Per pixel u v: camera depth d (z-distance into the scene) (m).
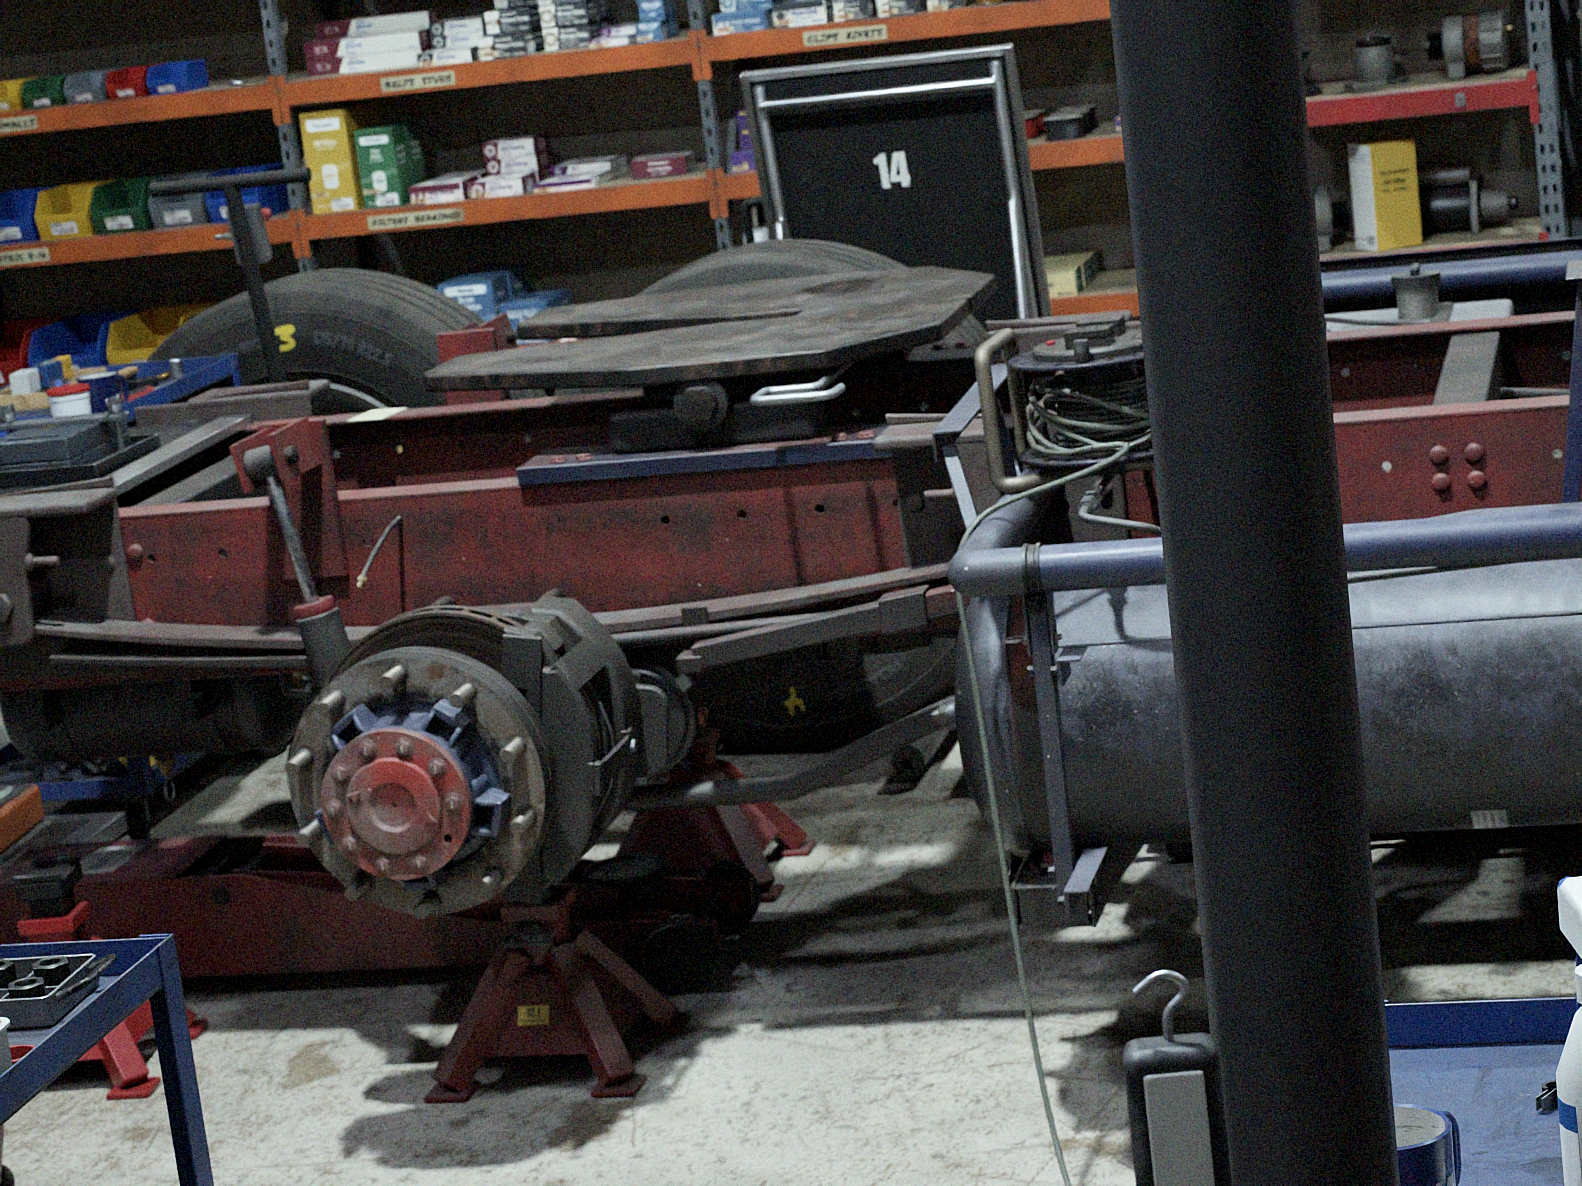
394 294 7.601
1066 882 4.561
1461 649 4.612
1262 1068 1.985
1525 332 5.831
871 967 5.816
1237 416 1.901
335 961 5.984
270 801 7.357
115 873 6.078
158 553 5.548
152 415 6.421
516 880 5.126
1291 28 1.879
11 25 10.107
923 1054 5.377
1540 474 5.039
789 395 5.124
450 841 4.915
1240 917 1.970
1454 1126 2.397
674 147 9.756
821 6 9.102
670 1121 5.226
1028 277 7.716
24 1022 3.222
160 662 5.488
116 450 6.055
